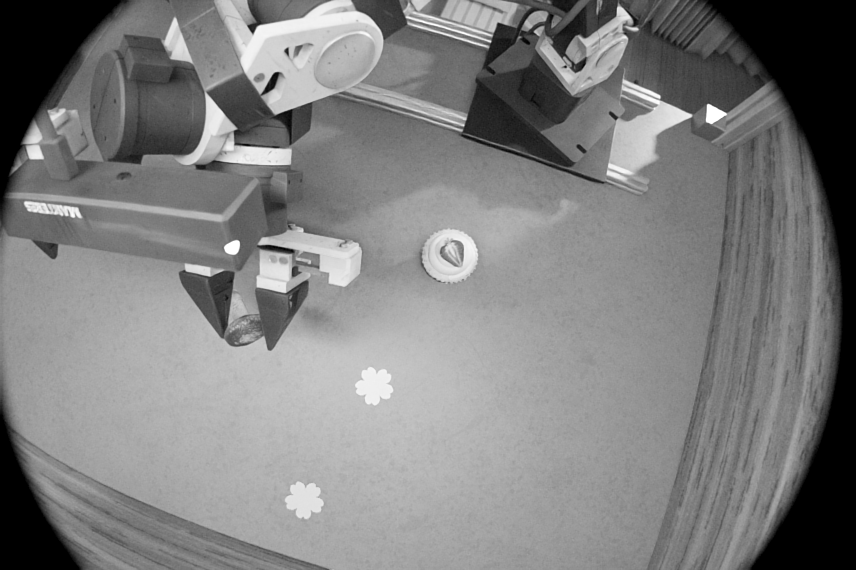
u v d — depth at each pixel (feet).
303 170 1.591
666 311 1.618
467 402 1.520
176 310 1.490
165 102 0.553
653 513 1.510
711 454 1.388
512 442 1.512
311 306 1.526
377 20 0.599
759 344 1.319
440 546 1.446
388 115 1.644
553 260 1.612
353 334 1.524
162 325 1.480
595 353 1.576
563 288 1.600
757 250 1.443
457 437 1.501
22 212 0.406
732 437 1.314
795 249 1.236
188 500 1.405
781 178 1.362
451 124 1.606
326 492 1.445
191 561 1.165
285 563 1.353
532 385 1.544
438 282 1.570
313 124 1.619
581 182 1.664
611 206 1.660
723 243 1.666
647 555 1.486
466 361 1.539
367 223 1.581
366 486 1.458
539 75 1.406
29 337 1.430
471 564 1.444
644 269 1.635
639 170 1.692
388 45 1.689
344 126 1.626
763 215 1.444
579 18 0.961
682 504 1.440
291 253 0.841
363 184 1.600
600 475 1.517
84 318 1.460
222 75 0.515
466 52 1.709
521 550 1.462
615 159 1.690
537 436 1.521
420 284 1.564
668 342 1.602
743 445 1.250
